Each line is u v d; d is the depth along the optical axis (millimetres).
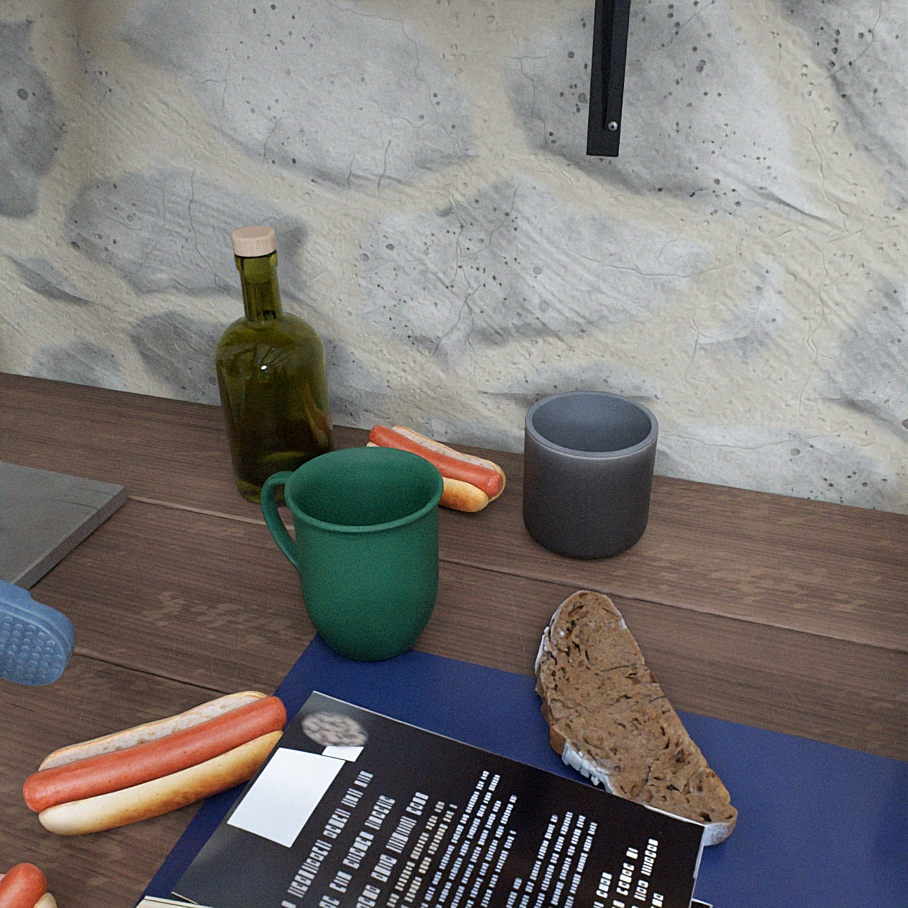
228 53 644
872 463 647
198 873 321
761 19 527
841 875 412
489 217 644
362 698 510
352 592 492
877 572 599
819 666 526
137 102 688
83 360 848
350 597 494
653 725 471
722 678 519
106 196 742
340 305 724
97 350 835
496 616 568
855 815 439
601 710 480
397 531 477
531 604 578
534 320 675
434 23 587
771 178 570
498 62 587
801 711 497
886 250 570
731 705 502
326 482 537
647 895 307
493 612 572
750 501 672
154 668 535
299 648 547
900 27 507
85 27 669
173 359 811
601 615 546
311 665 533
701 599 579
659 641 546
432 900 308
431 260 677
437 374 728
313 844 327
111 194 740
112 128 707
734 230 594
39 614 324
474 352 706
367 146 646
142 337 809
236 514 669
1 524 636
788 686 513
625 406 625
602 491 575
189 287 763
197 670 532
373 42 607
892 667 524
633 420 623
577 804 338
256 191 695
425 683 519
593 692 492
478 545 632
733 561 611
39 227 782
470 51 589
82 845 433
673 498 677
